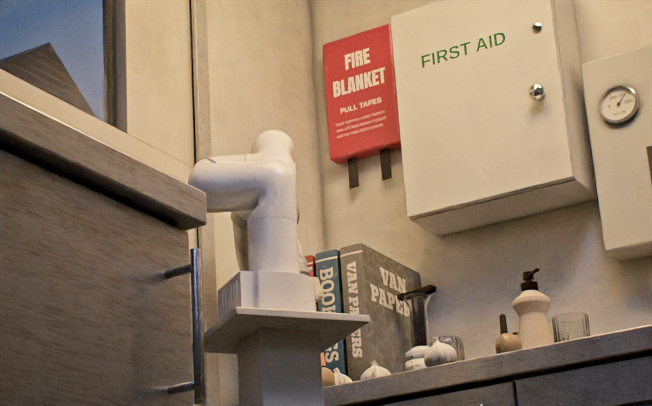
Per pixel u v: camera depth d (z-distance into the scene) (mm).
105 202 1473
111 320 1438
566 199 2851
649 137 2749
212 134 2843
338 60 3228
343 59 3222
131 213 1510
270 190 2266
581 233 2861
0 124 1322
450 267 2989
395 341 2813
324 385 2586
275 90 3118
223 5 2999
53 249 1381
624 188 2747
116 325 1443
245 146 2948
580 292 2828
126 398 1431
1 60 15632
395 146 3113
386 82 3146
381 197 3121
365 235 3116
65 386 1352
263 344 2156
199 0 2891
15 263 1328
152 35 2737
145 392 1461
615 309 2782
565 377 2348
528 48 2861
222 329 2162
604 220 2750
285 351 2167
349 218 3149
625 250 2729
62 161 1399
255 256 2240
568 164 2748
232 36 3003
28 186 1369
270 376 2143
